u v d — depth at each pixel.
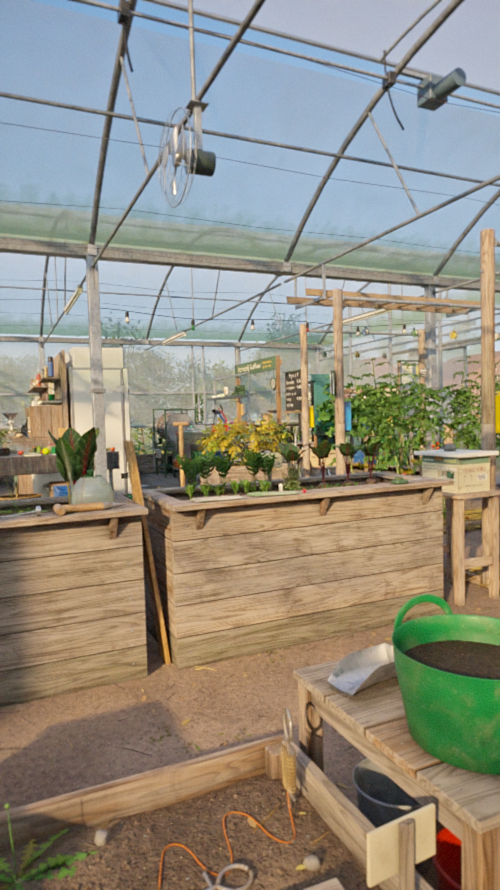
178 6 3.849
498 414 3.502
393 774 1.129
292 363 17.837
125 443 2.508
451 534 3.594
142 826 1.224
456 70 4.221
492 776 1.010
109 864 1.105
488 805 0.936
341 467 4.947
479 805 0.937
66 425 7.382
